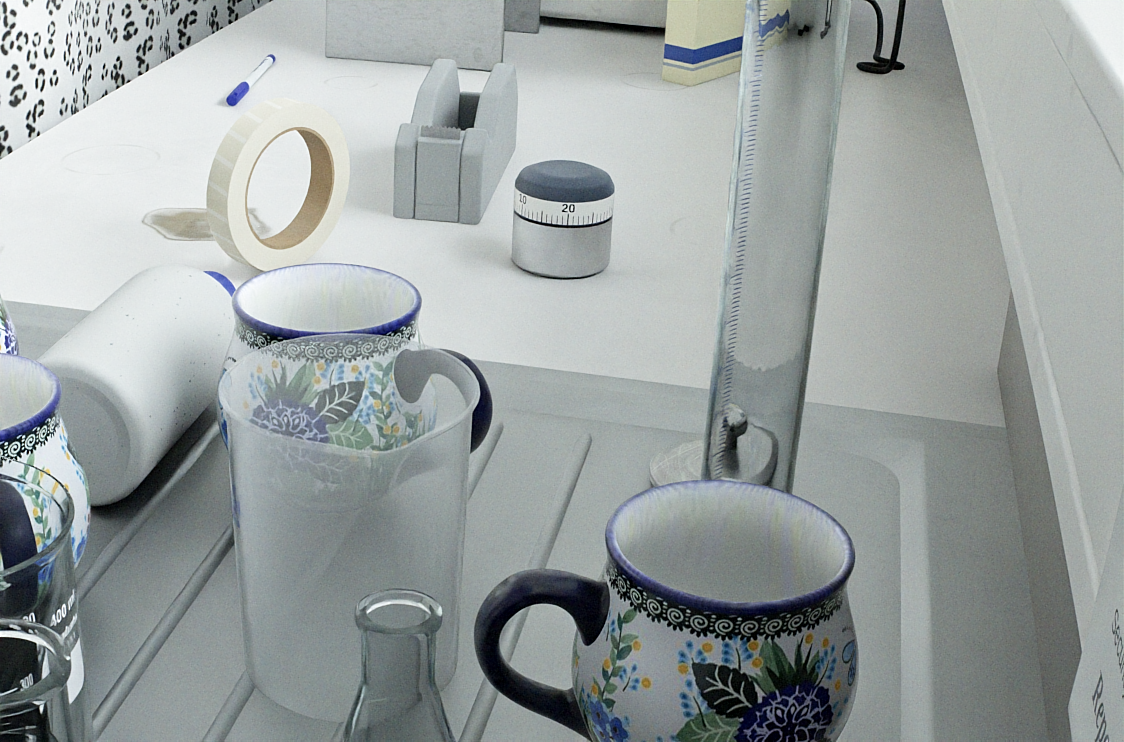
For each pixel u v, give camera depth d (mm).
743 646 502
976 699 610
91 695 587
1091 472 438
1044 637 630
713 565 588
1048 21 612
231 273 975
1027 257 623
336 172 992
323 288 739
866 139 1338
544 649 639
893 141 1339
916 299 1005
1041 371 546
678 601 500
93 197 1092
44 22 1326
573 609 525
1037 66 644
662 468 766
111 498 705
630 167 1217
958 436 823
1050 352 538
